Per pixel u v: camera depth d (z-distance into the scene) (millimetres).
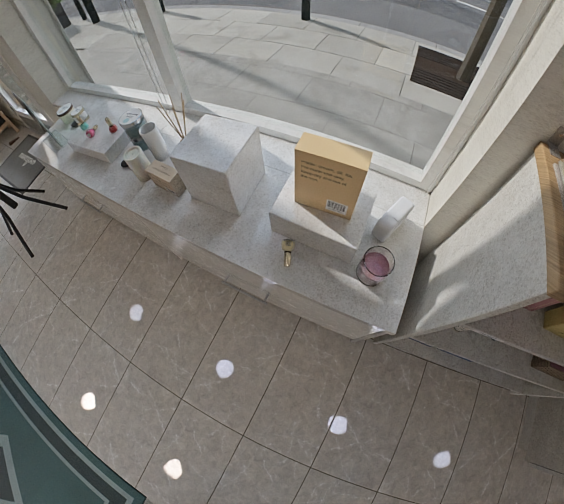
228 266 814
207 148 634
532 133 357
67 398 928
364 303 647
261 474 821
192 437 888
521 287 314
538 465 620
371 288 664
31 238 1338
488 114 473
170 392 973
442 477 764
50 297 1160
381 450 847
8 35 785
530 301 291
